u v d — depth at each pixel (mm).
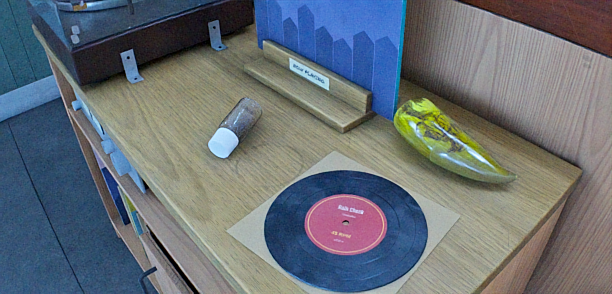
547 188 527
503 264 455
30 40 1982
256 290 428
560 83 544
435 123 555
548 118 578
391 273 436
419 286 426
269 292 426
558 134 575
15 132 1966
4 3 1827
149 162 585
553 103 563
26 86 2062
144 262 1273
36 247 1421
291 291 427
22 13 1901
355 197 522
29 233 1470
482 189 530
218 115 668
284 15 711
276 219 497
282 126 642
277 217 500
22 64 2005
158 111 681
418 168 564
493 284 500
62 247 1424
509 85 606
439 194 526
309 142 611
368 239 471
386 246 463
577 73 520
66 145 1875
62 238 1455
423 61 711
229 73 769
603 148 530
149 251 804
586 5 478
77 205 1583
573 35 506
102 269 1355
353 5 584
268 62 767
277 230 485
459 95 683
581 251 613
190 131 638
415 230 479
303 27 686
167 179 558
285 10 703
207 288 708
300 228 486
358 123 635
